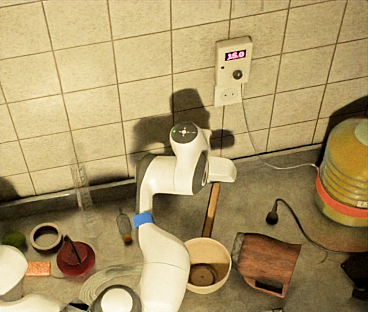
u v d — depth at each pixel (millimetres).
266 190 2068
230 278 1886
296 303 1823
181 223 2016
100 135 1872
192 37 1642
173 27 1606
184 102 1824
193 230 1997
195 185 1594
